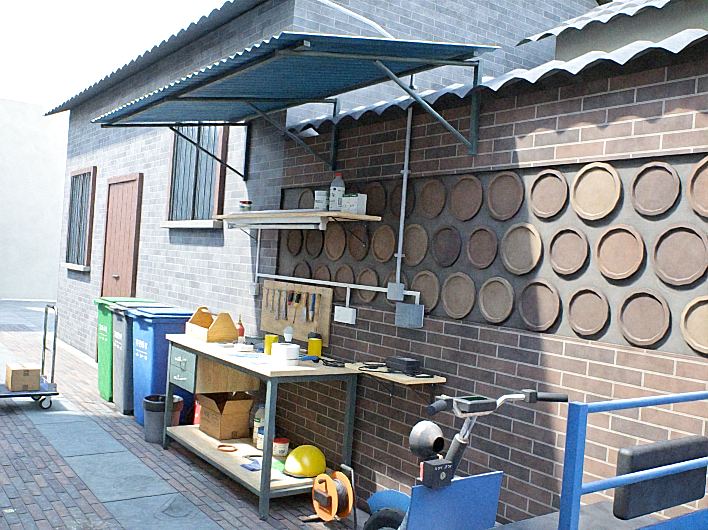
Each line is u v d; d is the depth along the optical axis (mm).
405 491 3591
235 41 5548
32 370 5610
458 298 3369
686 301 2447
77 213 9272
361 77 3725
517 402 3021
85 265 8667
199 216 5920
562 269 2871
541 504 2887
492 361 3152
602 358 2689
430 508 2357
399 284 3660
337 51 2980
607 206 2716
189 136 6197
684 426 2408
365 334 3941
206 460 4220
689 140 2446
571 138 2860
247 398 4776
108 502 3717
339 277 4207
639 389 2555
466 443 2407
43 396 6127
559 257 2894
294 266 4620
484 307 3223
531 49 6242
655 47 2638
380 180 3924
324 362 3898
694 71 2443
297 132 4868
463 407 2335
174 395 5144
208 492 3995
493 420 3128
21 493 3746
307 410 4396
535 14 6249
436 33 5571
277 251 4826
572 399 2791
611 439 2638
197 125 5000
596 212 2756
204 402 4670
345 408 3946
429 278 3548
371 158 3981
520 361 3020
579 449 1507
